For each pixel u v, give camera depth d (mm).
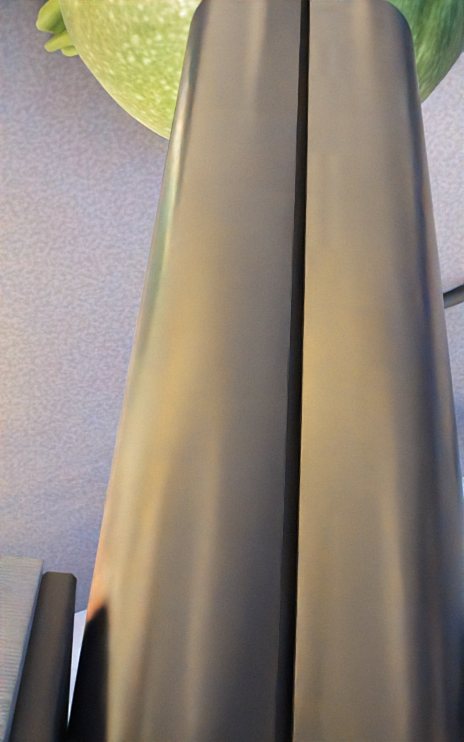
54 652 79
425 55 286
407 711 78
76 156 382
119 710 77
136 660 80
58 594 85
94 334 419
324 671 80
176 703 77
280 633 83
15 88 367
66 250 399
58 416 434
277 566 86
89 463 448
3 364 418
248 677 79
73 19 293
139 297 414
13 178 382
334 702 78
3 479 444
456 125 401
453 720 79
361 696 79
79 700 81
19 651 77
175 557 86
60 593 85
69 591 85
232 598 84
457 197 415
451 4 285
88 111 375
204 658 80
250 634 82
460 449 477
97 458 447
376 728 77
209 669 79
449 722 78
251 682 79
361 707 78
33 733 72
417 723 77
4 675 74
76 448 443
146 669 79
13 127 373
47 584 85
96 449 445
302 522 89
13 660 76
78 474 449
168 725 76
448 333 445
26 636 79
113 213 395
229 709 77
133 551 87
